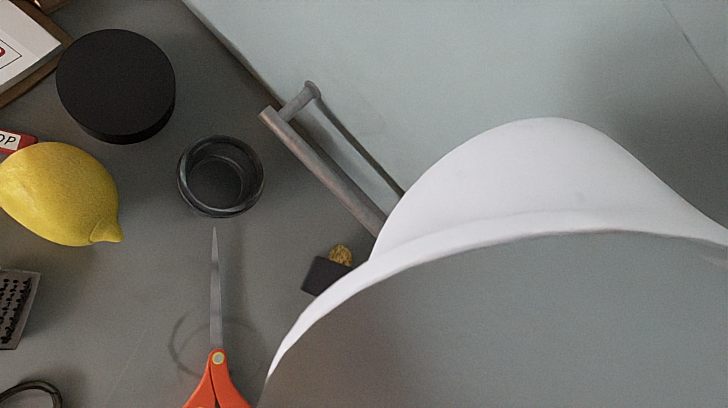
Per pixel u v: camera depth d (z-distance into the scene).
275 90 0.358
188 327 0.328
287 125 0.298
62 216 0.254
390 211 0.389
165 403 0.315
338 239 0.385
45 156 0.255
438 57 0.209
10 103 0.295
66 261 0.299
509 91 0.196
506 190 0.061
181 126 0.341
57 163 0.255
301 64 0.299
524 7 0.160
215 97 0.354
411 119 0.262
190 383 0.324
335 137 0.350
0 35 0.287
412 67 0.227
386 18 0.213
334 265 0.052
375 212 0.402
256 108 0.367
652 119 0.159
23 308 0.277
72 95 0.285
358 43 0.241
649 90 0.151
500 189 0.062
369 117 0.292
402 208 0.086
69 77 0.285
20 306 0.276
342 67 0.269
